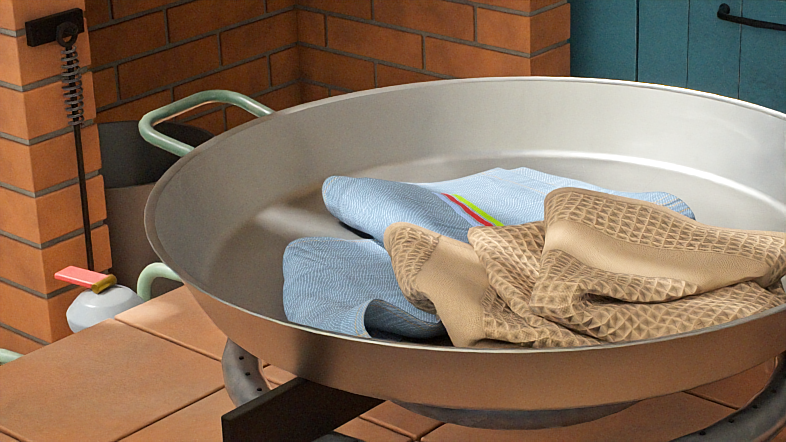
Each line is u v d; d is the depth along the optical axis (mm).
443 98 1247
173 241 1050
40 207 2248
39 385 1256
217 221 1125
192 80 3126
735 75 2932
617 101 1232
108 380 1259
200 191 1122
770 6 2849
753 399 999
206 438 1177
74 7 2217
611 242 997
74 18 2206
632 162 1221
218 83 3168
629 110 1228
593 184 1191
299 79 3331
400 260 1015
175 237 1059
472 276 1001
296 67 3306
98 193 2314
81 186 2251
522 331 922
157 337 1320
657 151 1215
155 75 3054
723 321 928
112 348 1306
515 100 1249
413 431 1175
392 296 1021
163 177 1098
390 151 1233
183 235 1075
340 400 976
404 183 1154
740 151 1176
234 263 1091
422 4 3061
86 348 1307
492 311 950
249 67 3216
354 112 1228
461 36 3024
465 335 927
